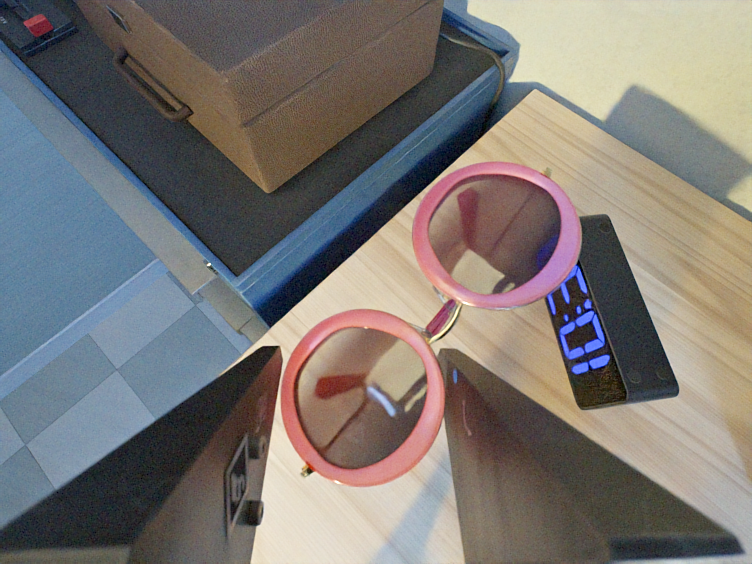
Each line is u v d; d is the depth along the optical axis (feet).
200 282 1.305
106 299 4.038
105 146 1.349
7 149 2.564
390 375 0.446
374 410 0.440
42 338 3.797
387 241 1.339
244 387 0.323
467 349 1.197
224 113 1.022
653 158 1.551
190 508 0.207
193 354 4.108
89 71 1.533
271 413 0.418
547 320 1.240
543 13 1.472
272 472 1.051
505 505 0.268
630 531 0.169
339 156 1.397
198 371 4.040
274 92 1.016
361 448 0.433
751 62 1.156
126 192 1.439
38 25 1.510
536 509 0.224
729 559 0.997
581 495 0.193
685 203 1.431
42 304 3.544
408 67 1.388
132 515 0.169
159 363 4.062
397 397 0.438
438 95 1.527
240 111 0.977
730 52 1.174
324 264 1.544
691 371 1.186
